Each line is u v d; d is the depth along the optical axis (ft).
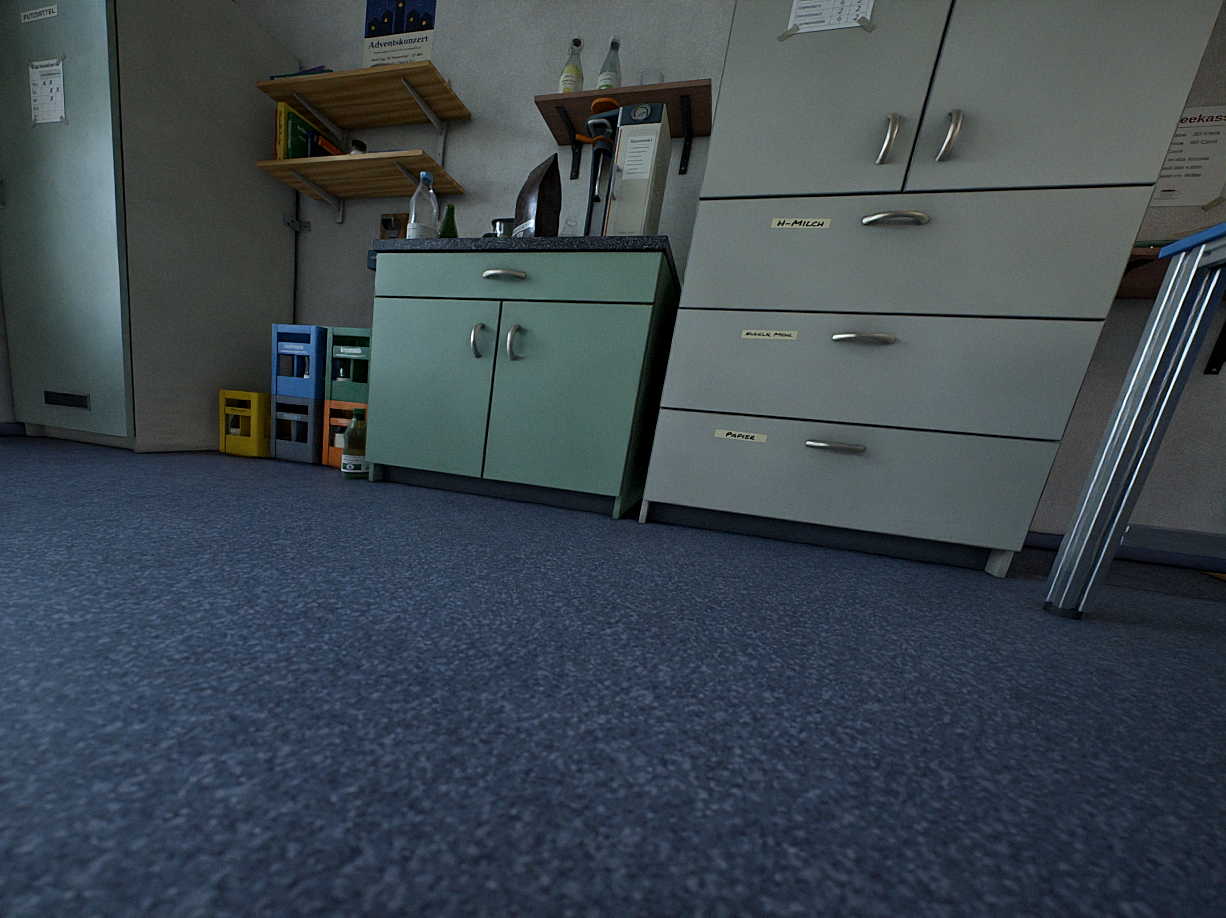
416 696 1.182
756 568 2.594
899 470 2.901
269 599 1.647
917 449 2.856
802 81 2.728
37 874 0.685
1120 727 1.345
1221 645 2.082
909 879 0.808
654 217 3.792
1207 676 1.745
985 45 2.477
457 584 1.950
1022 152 2.502
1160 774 1.153
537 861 0.777
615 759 1.028
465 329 3.574
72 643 1.270
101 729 0.974
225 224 4.812
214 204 4.678
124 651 1.256
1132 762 1.189
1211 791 1.108
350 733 1.031
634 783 0.965
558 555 2.487
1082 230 2.484
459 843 0.796
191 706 1.068
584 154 4.554
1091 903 0.795
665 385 3.219
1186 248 1.975
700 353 3.122
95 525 2.263
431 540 2.541
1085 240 2.487
